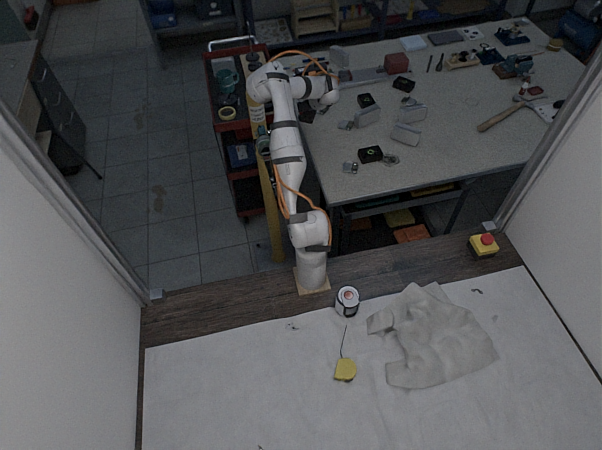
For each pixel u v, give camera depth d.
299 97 1.211
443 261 1.336
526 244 1.295
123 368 1.056
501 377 1.108
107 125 3.099
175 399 1.103
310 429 1.042
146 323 1.242
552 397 1.074
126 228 2.487
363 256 1.359
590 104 0.960
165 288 2.222
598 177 0.982
